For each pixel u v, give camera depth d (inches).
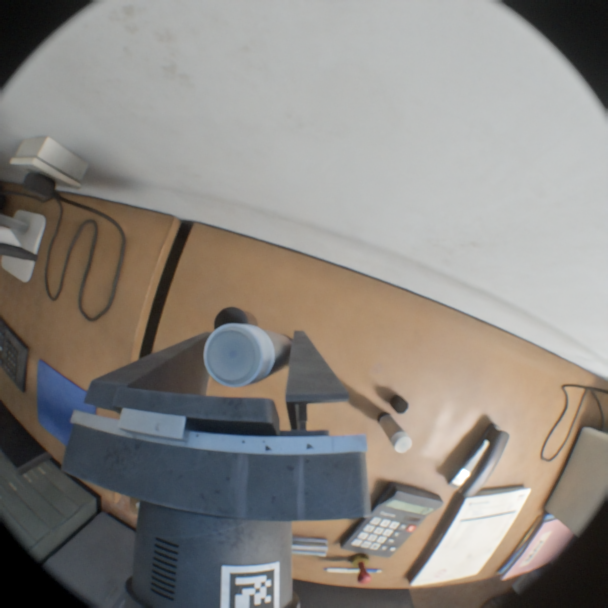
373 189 6.13
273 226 12.59
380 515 14.17
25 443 15.12
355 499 2.04
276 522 2.39
